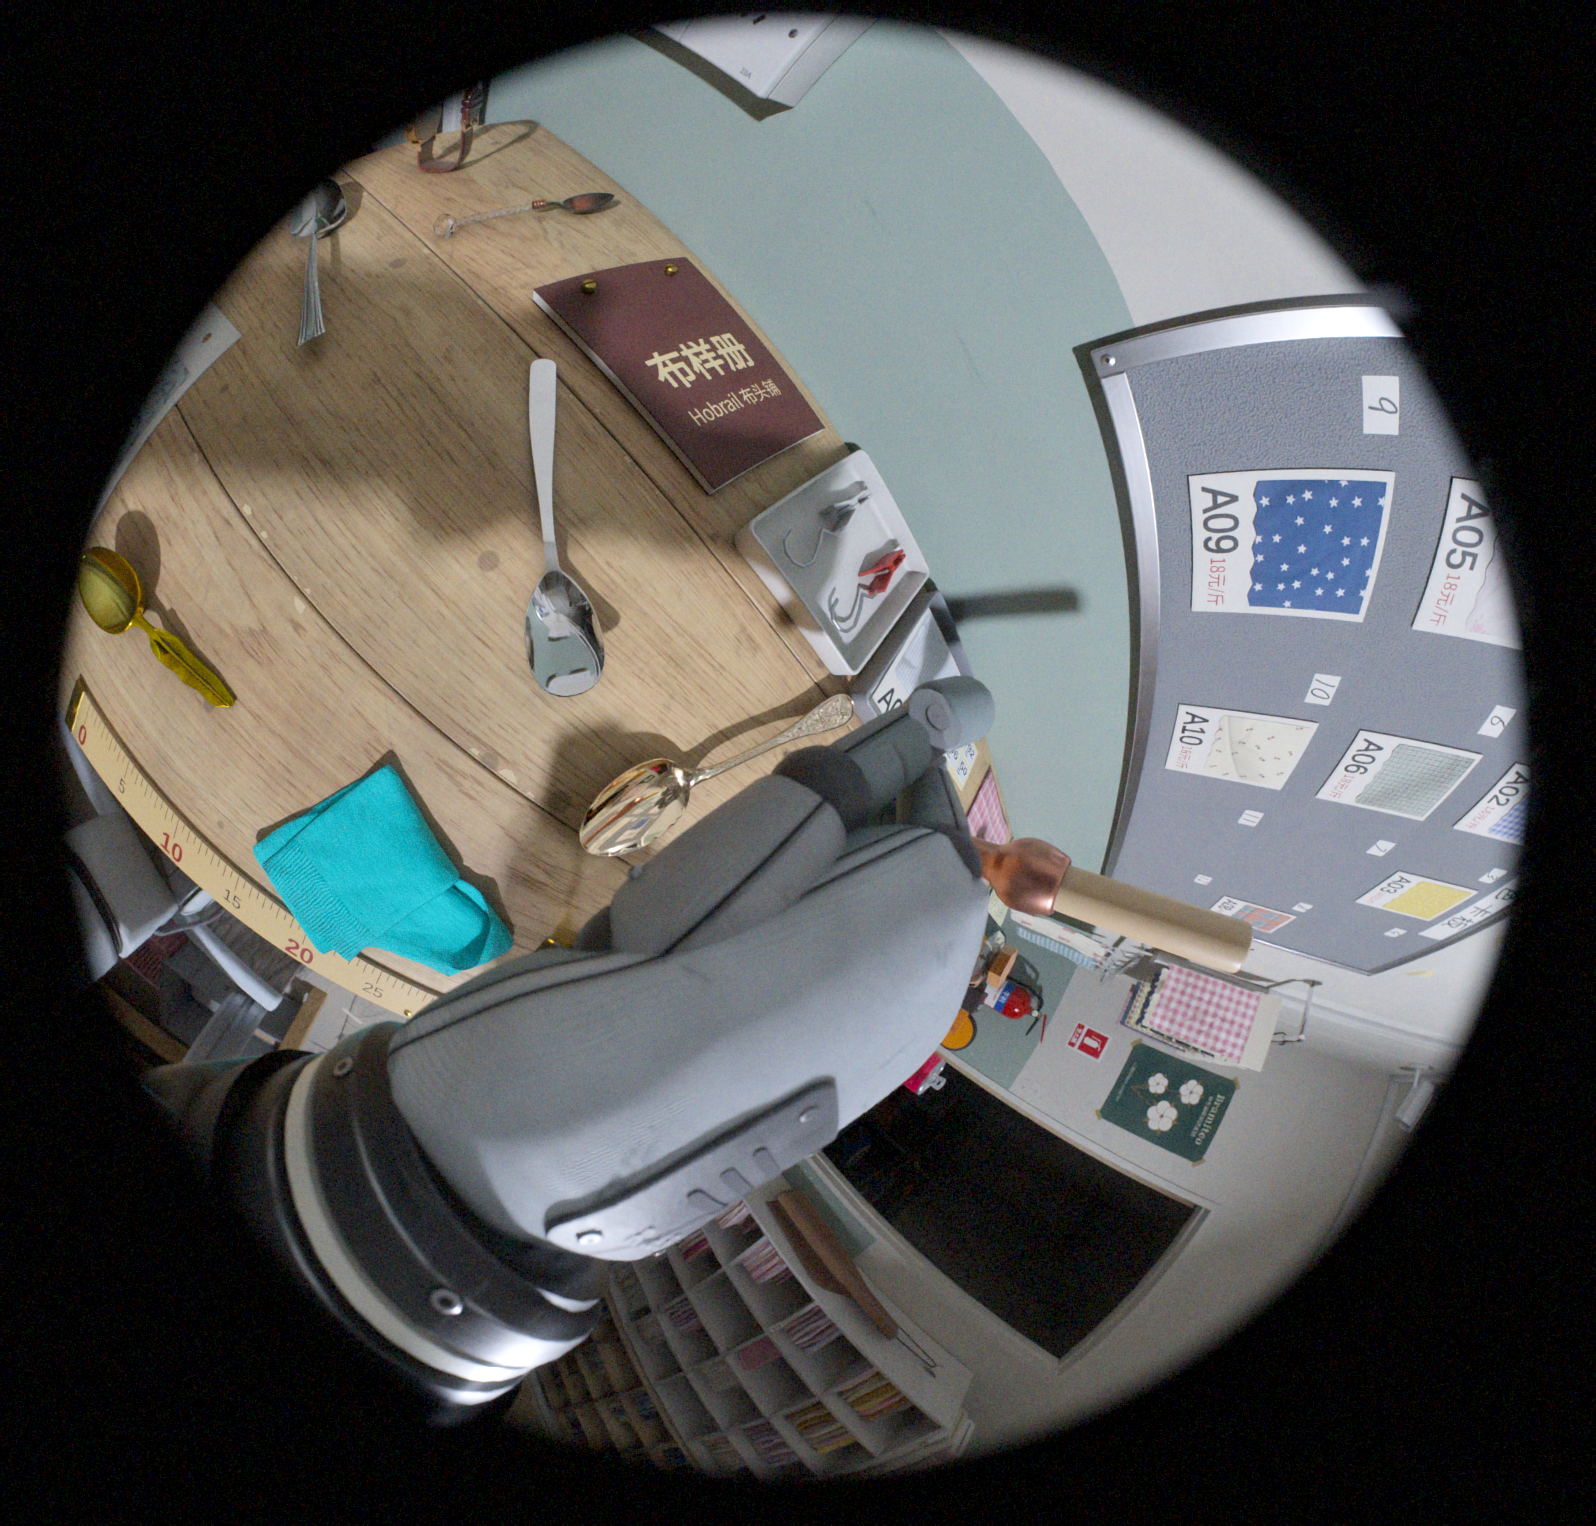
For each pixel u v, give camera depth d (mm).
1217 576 121
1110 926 133
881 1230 694
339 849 87
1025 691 347
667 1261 693
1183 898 362
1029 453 164
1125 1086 651
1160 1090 553
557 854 167
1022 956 1272
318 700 80
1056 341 94
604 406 133
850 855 53
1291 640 98
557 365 109
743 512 200
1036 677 322
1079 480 156
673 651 191
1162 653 191
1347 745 83
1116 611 208
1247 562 99
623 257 95
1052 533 200
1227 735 179
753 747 216
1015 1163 2198
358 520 76
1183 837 293
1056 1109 752
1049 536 204
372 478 73
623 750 183
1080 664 271
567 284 83
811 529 228
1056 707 332
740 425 174
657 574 177
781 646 235
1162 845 332
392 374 57
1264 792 171
